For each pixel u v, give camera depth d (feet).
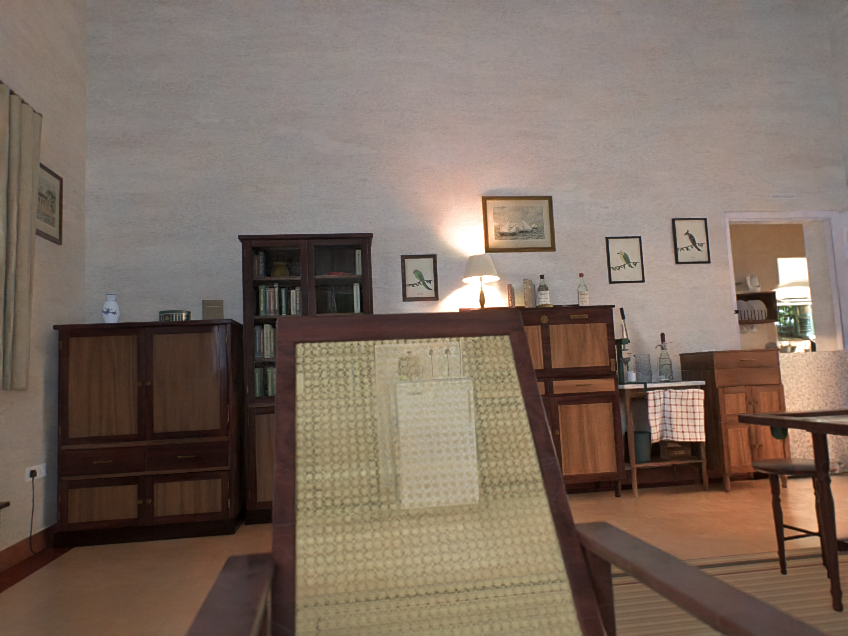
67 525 11.618
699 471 14.797
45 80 12.388
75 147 13.687
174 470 12.039
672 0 16.670
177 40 14.773
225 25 14.966
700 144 16.339
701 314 15.845
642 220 15.895
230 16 15.005
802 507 11.939
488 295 15.147
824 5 17.296
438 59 15.605
